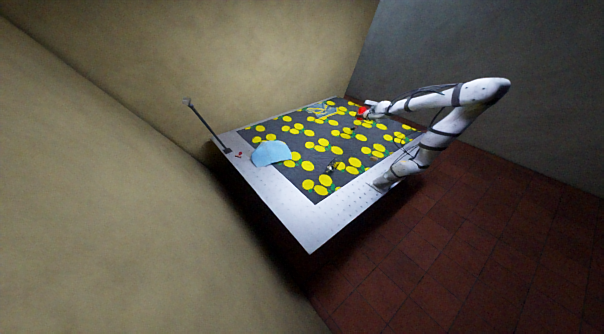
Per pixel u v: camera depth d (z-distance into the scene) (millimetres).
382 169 1040
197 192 819
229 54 918
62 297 178
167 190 564
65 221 234
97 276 218
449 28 1799
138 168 508
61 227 224
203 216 664
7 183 209
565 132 1666
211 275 427
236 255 659
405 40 2153
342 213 830
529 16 1413
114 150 469
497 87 382
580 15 1258
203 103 1068
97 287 210
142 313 231
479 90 402
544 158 1896
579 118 1552
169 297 283
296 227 778
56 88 449
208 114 1156
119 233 292
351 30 1265
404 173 689
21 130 277
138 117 898
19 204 204
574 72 1424
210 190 1071
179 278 332
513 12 1457
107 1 565
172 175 703
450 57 1940
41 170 257
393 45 2288
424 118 2608
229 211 1092
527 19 1429
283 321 586
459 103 448
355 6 1116
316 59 1304
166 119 1016
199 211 667
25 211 204
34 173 245
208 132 1289
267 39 967
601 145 1557
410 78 2393
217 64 925
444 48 1929
